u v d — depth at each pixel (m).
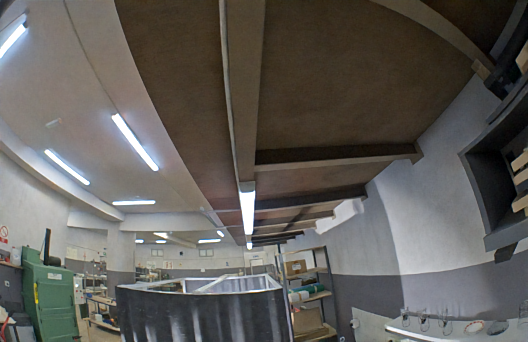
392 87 0.478
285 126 0.612
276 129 0.621
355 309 1.314
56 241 1.864
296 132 0.648
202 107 0.489
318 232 2.318
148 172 2.540
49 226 1.772
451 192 0.581
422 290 0.664
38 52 0.545
